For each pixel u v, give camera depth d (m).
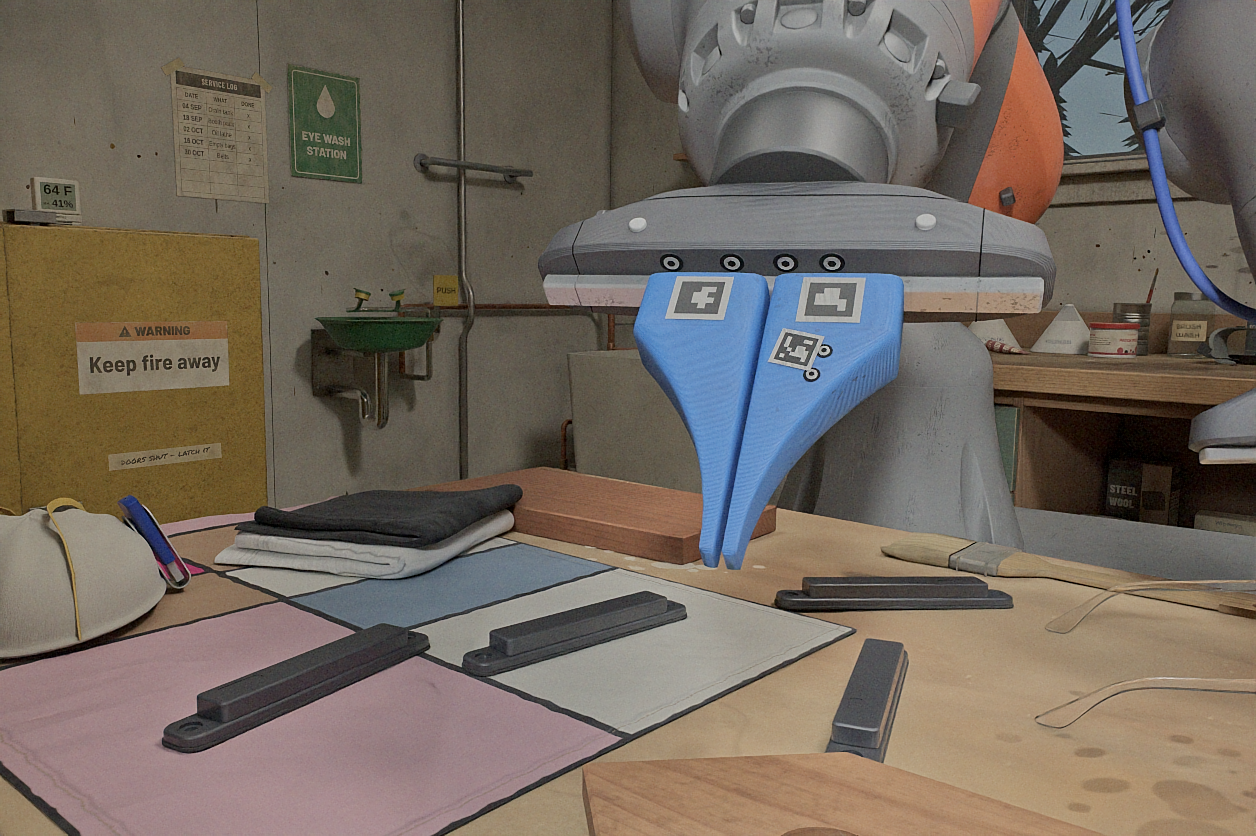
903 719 0.407
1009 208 0.907
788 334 0.290
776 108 0.329
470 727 0.390
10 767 0.358
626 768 0.334
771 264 0.313
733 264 0.316
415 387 2.821
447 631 0.498
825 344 0.285
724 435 0.277
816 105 0.326
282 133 2.460
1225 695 0.439
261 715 0.391
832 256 0.304
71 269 1.691
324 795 0.338
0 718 0.398
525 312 3.102
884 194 0.310
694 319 0.302
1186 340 2.110
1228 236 2.188
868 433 0.929
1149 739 0.394
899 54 0.329
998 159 0.870
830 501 0.941
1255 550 0.987
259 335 1.946
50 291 1.671
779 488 1.256
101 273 1.726
